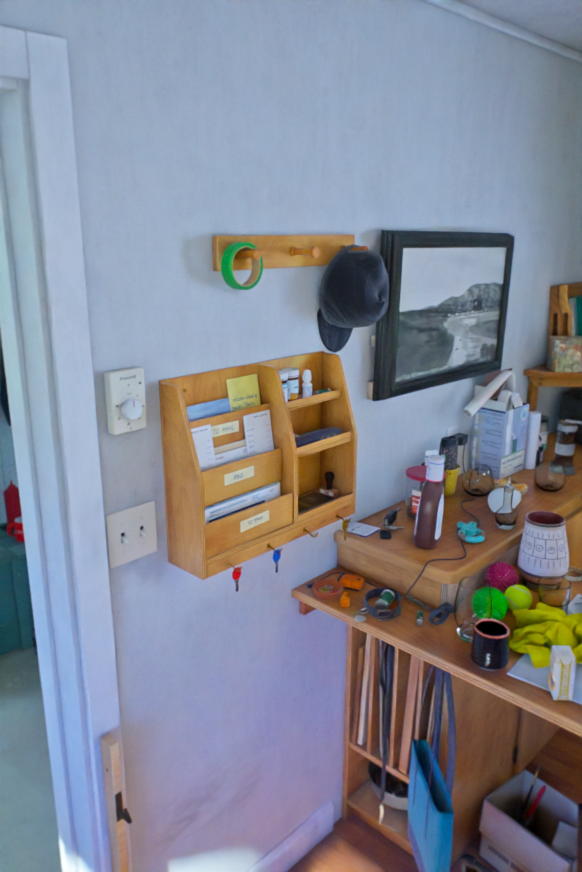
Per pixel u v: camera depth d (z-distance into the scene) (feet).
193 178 4.527
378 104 5.656
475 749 6.766
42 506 4.462
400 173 6.035
